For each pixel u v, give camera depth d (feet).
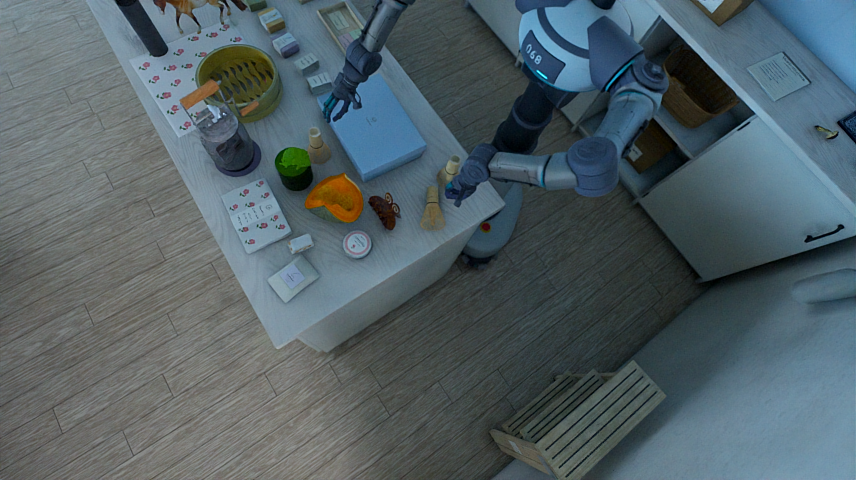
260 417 5.304
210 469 5.041
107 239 5.804
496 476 5.366
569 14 2.750
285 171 3.255
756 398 3.345
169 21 3.989
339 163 3.701
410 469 5.324
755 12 5.100
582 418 3.855
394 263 3.455
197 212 6.102
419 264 4.132
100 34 6.925
